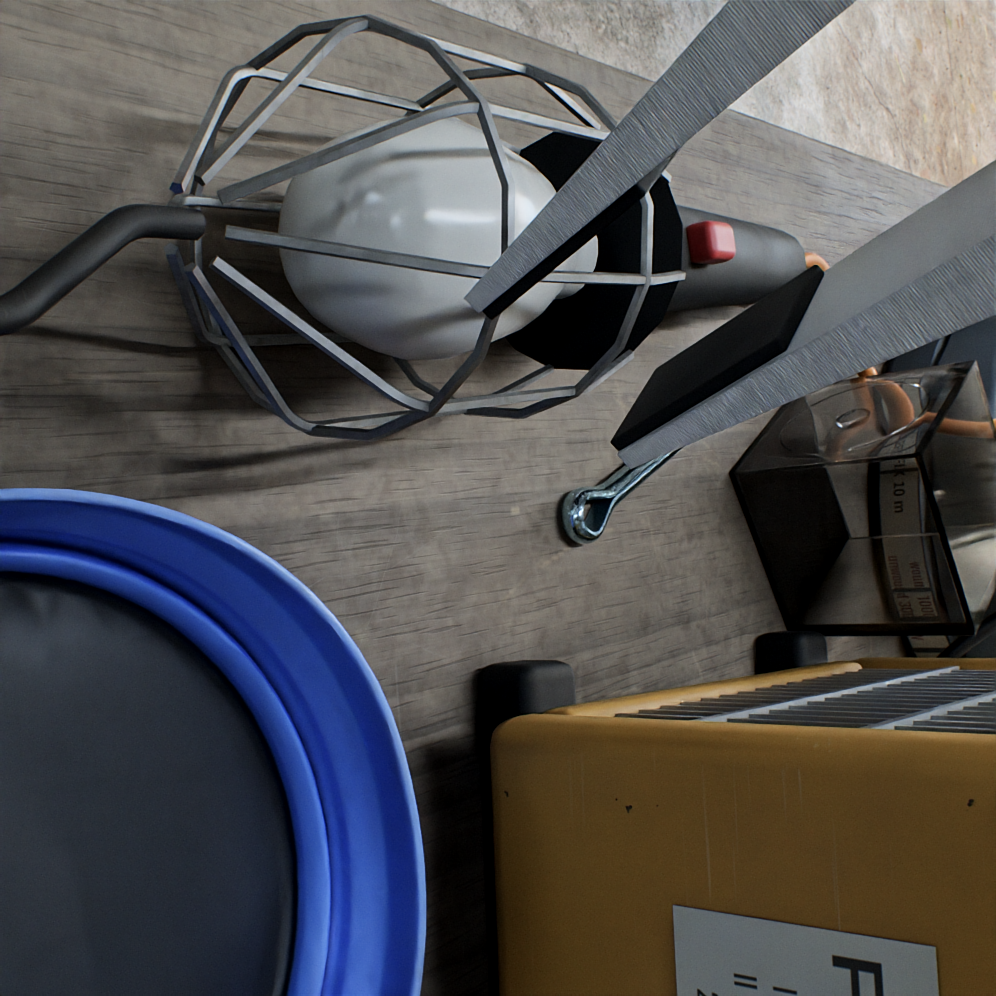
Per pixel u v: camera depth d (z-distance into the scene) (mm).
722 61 127
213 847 270
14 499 209
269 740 281
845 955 246
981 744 236
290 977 282
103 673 253
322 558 307
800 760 255
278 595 262
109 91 270
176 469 275
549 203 148
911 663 460
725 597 460
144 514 230
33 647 242
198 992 264
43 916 236
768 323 156
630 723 290
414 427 337
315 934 282
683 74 130
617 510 409
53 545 240
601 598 398
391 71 341
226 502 285
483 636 351
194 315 255
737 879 263
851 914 246
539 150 340
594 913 287
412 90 348
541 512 377
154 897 257
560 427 389
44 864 238
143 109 277
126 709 256
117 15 273
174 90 284
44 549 237
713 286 388
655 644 420
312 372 309
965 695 355
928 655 576
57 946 238
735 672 461
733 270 396
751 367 152
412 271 249
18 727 237
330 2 325
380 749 278
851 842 247
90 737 249
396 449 330
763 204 511
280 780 285
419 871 277
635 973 279
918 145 3060
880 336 140
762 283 425
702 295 387
